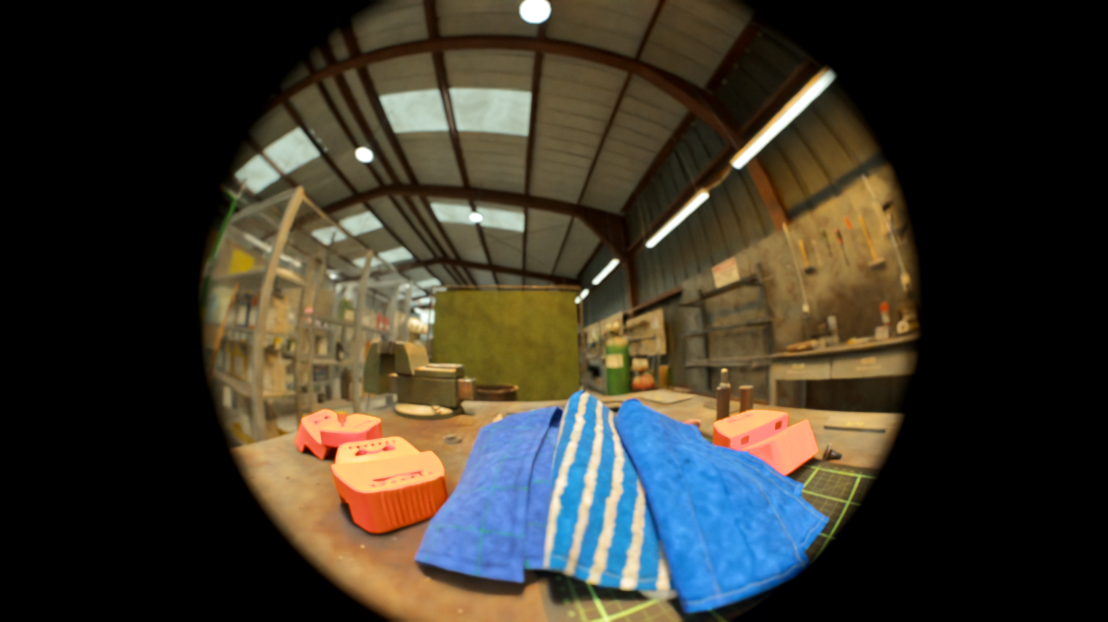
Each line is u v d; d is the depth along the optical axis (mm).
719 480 109
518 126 3281
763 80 1112
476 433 373
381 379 442
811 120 844
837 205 823
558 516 98
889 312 497
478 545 83
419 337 7175
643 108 2586
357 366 1749
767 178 1580
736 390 1951
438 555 73
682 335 2485
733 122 1777
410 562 70
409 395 452
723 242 2413
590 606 53
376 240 6855
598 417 218
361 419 240
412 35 1320
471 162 4190
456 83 2316
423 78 2108
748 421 208
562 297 2645
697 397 558
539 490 134
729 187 2160
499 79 2323
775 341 1536
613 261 3742
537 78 2314
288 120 1518
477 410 553
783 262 1441
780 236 1440
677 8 946
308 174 2979
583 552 80
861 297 724
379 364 443
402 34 1248
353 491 90
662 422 191
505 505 114
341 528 71
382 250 7618
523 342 2470
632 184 4378
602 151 3652
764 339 1666
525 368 2411
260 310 665
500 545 85
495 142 3656
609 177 4309
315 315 1241
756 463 131
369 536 78
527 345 2469
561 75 2246
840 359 624
